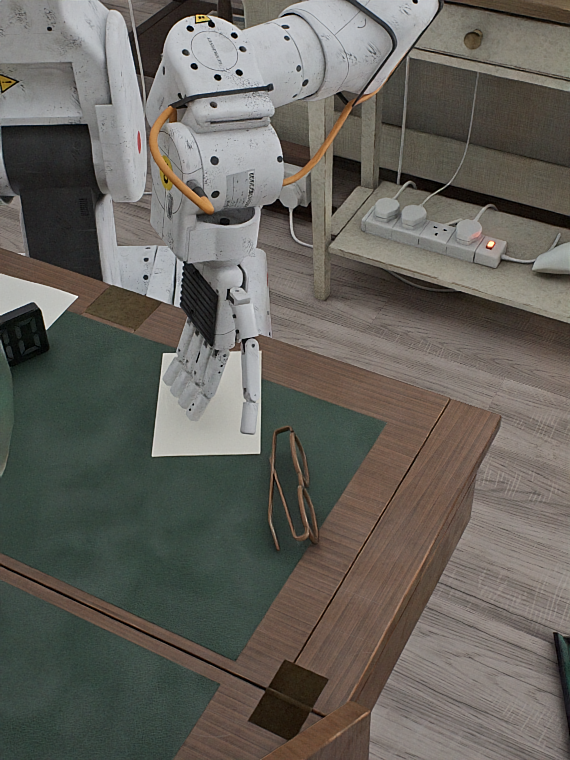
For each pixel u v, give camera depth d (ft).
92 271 4.822
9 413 1.023
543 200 7.894
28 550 3.170
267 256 8.371
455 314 7.802
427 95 7.789
